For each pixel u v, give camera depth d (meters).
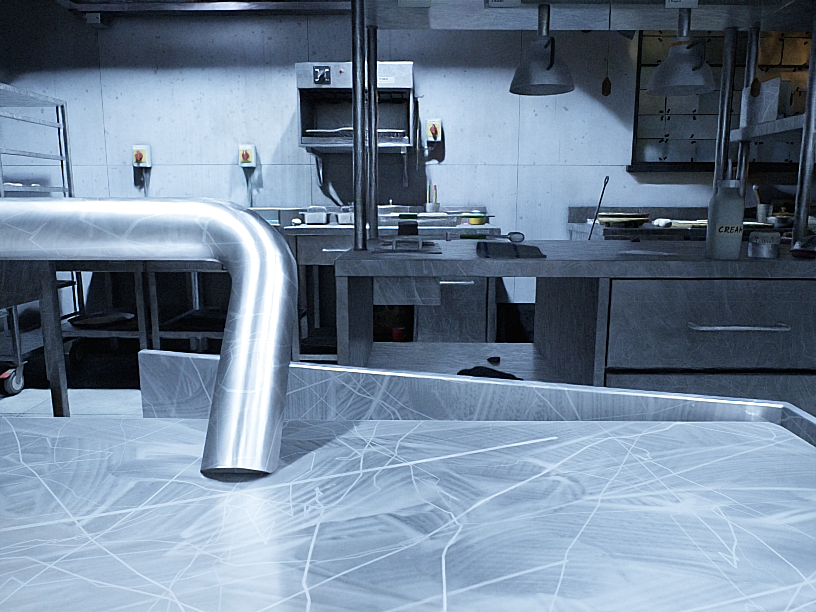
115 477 0.132
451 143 3.577
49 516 0.115
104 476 0.132
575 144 3.569
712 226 1.299
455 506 0.120
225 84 3.536
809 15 1.695
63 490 0.126
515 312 3.421
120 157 3.614
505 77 3.510
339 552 0.104
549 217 3.644
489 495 0.124
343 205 3.647
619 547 0.106
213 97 3.549
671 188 3.606
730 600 0.091
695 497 0.123
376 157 1.900
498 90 3.523
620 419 0.186
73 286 3.536
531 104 3.534
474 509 0.119
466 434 0.156
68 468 0.136
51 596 0.092
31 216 0.161
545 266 1.281
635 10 1.671
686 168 3.548
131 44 3.503
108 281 3.684
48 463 0.138
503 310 3.170
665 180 3.598
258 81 3.531
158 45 3.503
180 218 0.160
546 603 0.091
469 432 0.158
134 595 0.092
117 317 3.387
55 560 0.101
